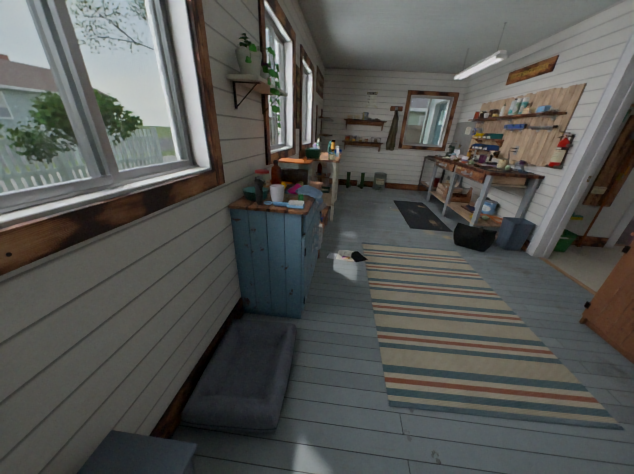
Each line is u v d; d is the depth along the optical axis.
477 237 2.719
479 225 3.001
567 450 1.007
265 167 1.852
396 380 1.254
